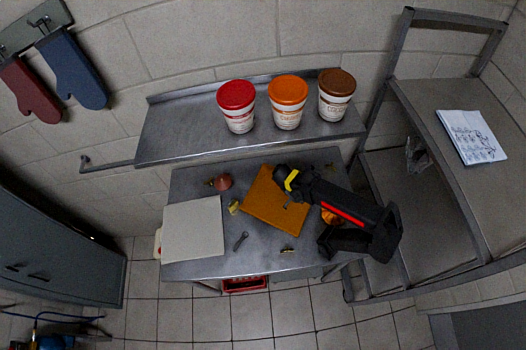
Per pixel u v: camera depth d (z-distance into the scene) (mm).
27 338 928
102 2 451
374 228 442
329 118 610
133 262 1696
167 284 1594
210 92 737
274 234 862
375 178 894
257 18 565
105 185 1131
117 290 1485
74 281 1090
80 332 1398
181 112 700
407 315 1319
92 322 1444
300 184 586
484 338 771
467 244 701
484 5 489
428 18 479
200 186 1001
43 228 935
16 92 516
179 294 1552
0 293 832
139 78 663
